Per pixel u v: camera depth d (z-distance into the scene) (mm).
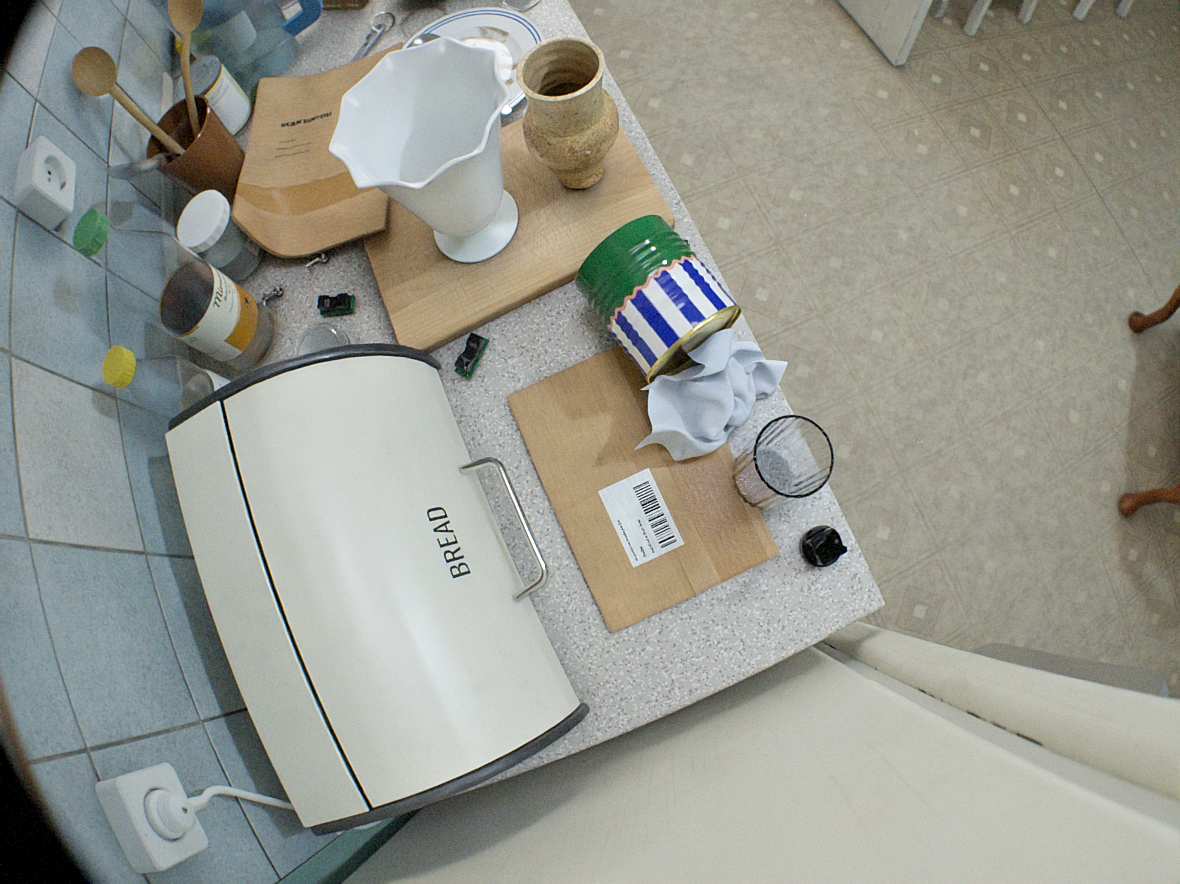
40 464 337
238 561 435
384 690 433
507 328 657
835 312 1575
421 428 554
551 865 358
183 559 501
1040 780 218
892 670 496
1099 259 1641
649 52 1733
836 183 1653
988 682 352
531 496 623
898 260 1610
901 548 1459
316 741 408
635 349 576
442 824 540
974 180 1674
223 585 430
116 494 431
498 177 559
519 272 651
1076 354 1575
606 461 627
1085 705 254
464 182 497
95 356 455
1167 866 122
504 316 660
